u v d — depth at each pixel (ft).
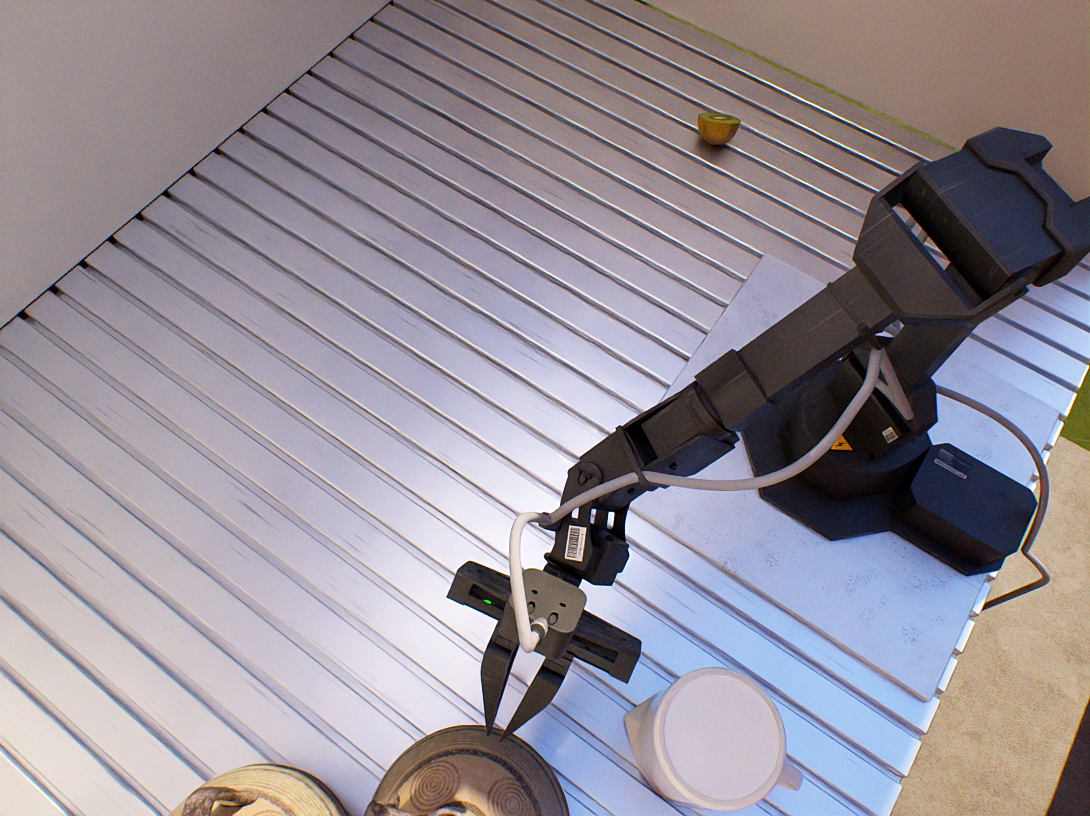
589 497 1.825
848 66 3.639
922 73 3.459
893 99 3.631
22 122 2.753
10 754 2.480
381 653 2.598
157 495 2.823
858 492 2.743
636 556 2.757
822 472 2.704
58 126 2.871
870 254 1.671
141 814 2.379
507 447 2.931
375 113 3.660
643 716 2.435
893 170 3.569
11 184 2.838
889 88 3.602
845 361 2.557
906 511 2.716
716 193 3.486
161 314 3.162
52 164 2.930
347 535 2.771
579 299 3.226
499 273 3.276
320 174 3.498
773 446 2.883
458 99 3.709
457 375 3.060
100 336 3.108
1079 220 1.542
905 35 3.378
